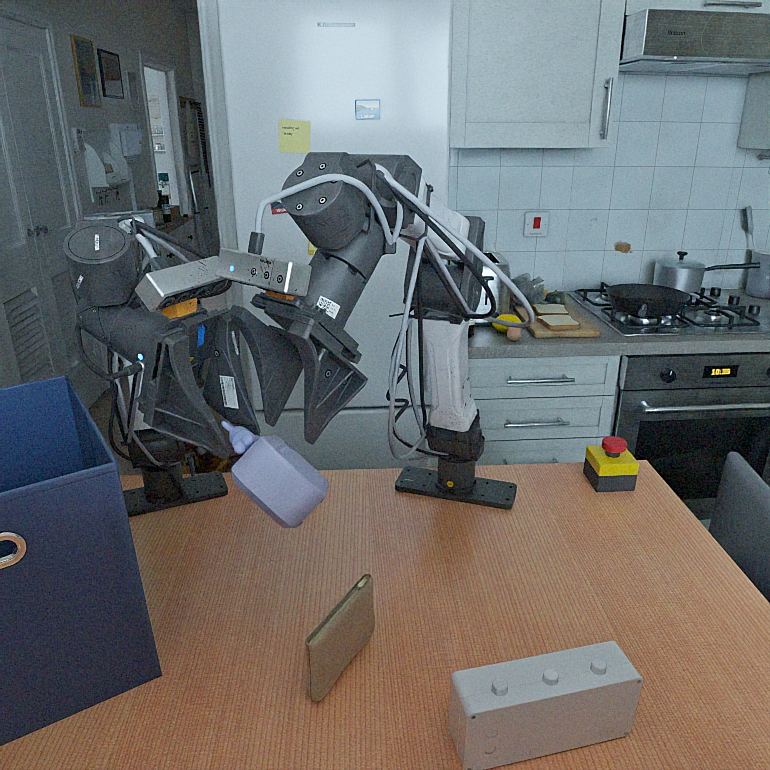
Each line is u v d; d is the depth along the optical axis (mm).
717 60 1710
